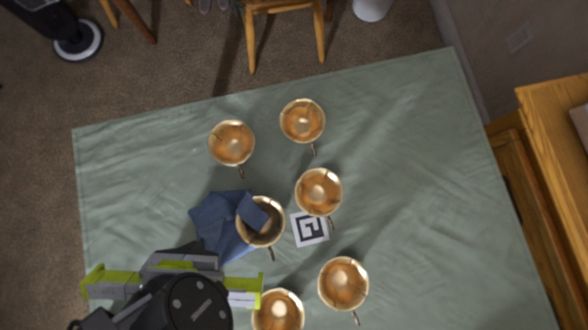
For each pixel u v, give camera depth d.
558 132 0.623
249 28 1.270
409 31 1.606
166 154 0.663
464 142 0.677
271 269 0.619
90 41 1.543
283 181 0.655
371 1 1.459
